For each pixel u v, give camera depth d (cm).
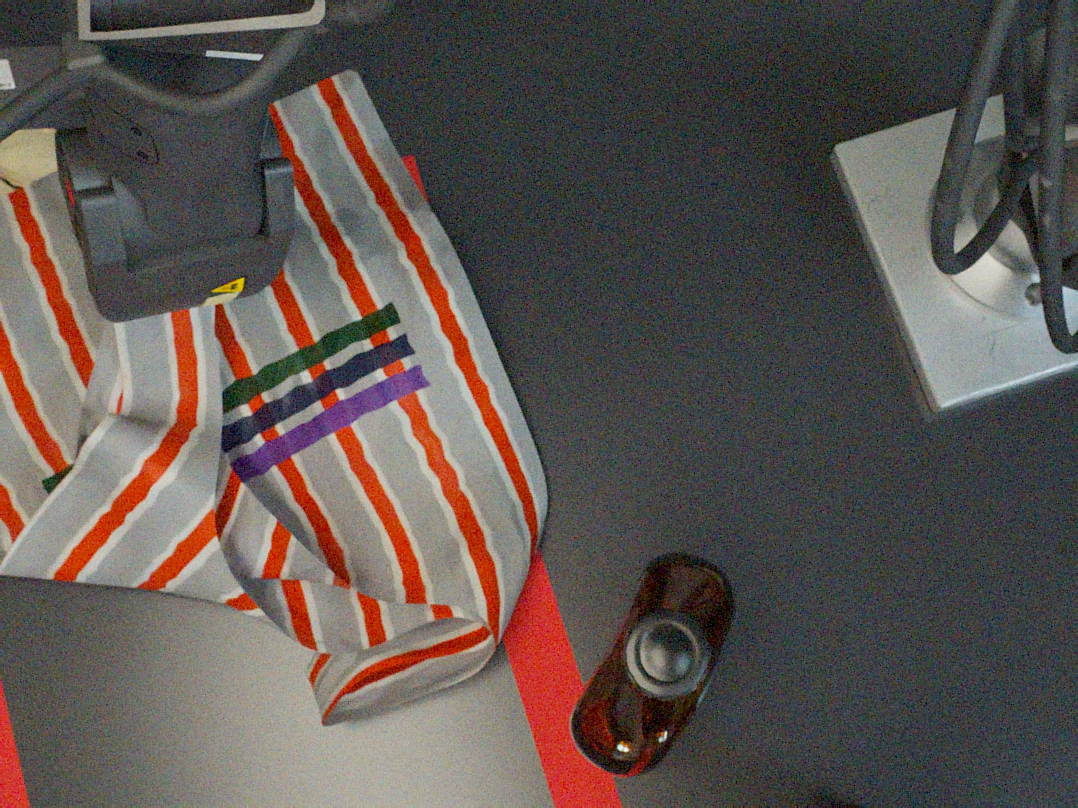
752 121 73.1
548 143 72.9
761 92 73.5
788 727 65.5
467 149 72.8
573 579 67.2
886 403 69.3
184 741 65.4
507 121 73.2
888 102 73.4
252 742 65.4
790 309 70.6
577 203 72.0
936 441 68.9
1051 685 65.9
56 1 75.0
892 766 65.0
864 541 67.6
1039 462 68.6
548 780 64.9
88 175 48.9
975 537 67.7
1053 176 40.4
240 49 38.8
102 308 54.0
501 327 70.4
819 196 72.1
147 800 64.8
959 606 66.9
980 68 35.4
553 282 71.0
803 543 67.6
